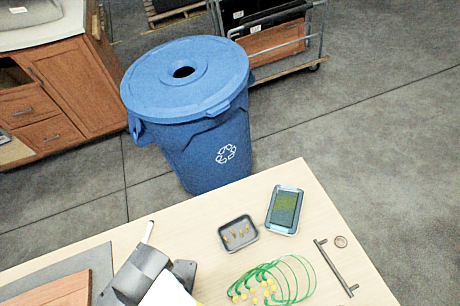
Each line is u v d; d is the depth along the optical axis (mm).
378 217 1619
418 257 1456
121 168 2196
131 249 805
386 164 1825
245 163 1779
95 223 1920
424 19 2736
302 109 2265
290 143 2067
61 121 2007
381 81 2315
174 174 2069
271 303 660
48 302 732
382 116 2081
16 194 2213
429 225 1545
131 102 1283
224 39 1495
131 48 3398
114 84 1944
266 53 2345
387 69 2395
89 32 1750
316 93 2354
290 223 740
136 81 1384
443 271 1407
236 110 1369
